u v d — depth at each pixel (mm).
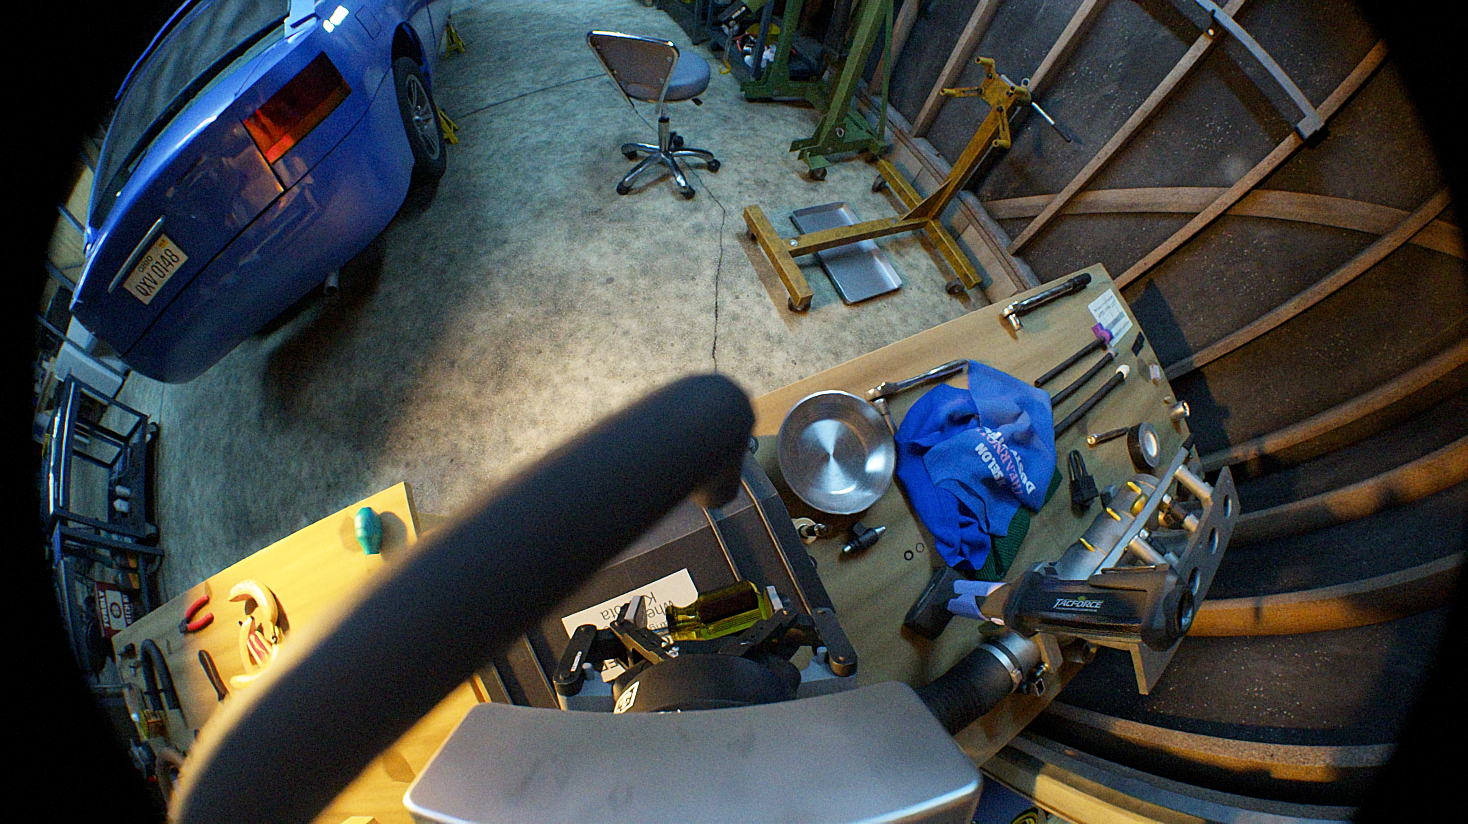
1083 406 623
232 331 646
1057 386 642
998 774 610
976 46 1251
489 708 61
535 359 1372
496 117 1768
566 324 1434
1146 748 373
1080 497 550
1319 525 382
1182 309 999
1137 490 507
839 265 1722
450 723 370
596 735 59
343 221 784
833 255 1736
